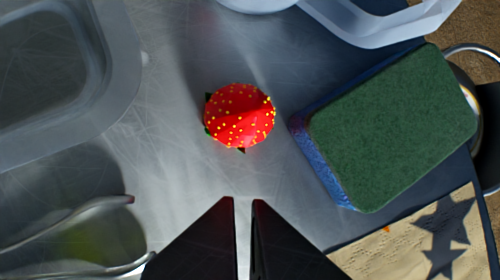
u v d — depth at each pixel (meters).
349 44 0.240
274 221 0.143
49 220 0.200
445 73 0.218
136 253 0.210
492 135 0.621
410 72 0.212
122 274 0.193
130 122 0.211
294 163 0.230
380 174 0.206
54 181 0.201
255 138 0.206
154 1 0.215
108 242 0.207
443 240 0.252
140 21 0.213
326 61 0.236
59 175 0.202
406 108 0.211
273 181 0.227
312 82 0.234
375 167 0.206
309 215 0.231
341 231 0.236
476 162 0.628
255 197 0.225
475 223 0.258
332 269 0.118
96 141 0.207
